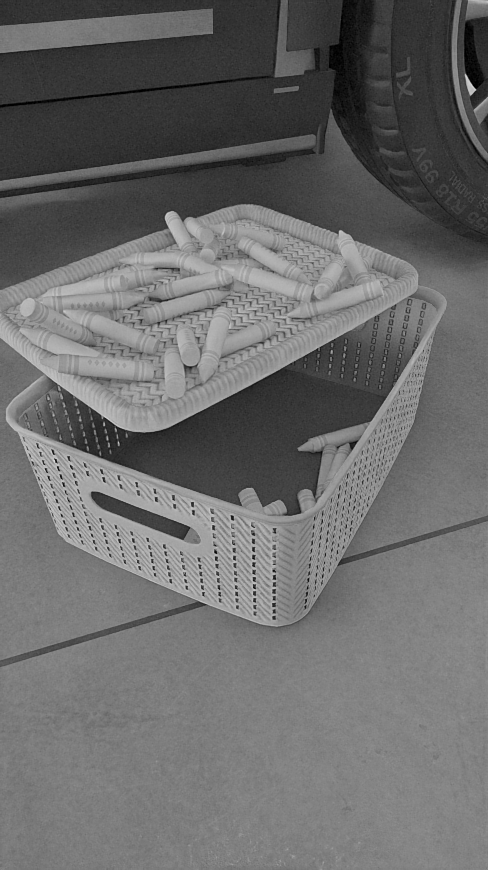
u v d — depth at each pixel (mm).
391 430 672
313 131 932
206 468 745
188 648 579
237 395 844
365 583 627
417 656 570
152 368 605
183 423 805
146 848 463
